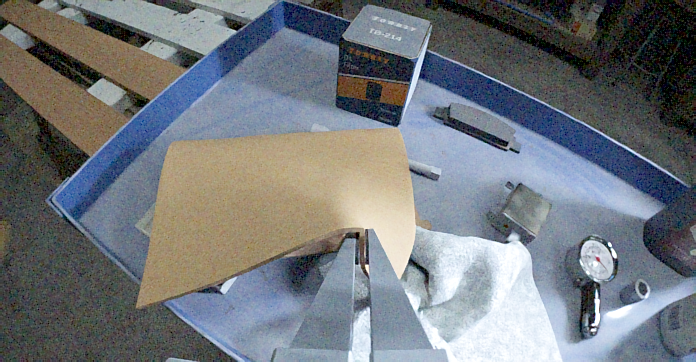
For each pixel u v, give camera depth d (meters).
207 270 0.219
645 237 0.353
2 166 1.297
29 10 0.718
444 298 0.276
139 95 0.544
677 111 1.653
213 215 0.261
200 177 0.297
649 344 0.286
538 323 0.297
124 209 0.341
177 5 2.052
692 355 0.275
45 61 0.945
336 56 0.494
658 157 1.595
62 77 0.562
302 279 0.317
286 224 0.219
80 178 0.310
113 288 1.070
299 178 0.274
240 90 0.445
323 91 0.452
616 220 0.371
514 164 0.407
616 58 2.109
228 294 0.304
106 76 0.567
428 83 0.474
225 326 0.288
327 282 0.157
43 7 0.752
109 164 0.341
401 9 2.117
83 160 1.349
